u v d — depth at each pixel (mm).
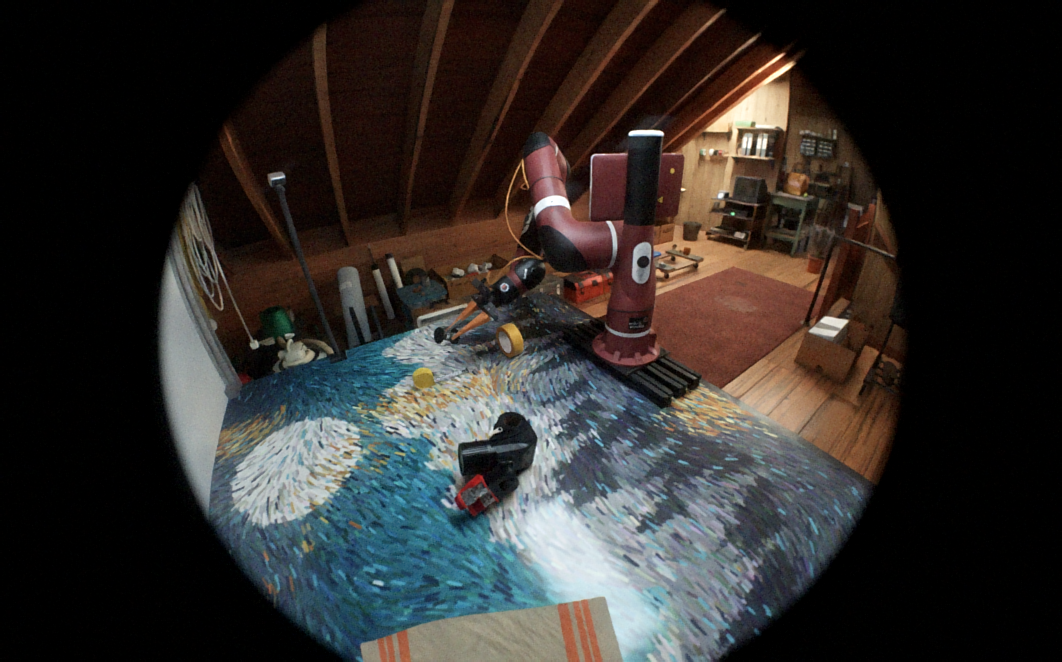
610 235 873
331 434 829
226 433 825
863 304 2835
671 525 591
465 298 2708
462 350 1159
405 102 1621
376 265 2773
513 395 939
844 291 2722
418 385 968
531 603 491
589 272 3196
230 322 2343
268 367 2050
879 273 2611
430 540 588
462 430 832
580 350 1114
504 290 965
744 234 4355
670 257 4132
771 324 2565
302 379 1045
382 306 3004
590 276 3096
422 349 1177
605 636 440
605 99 2197
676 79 2144
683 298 3053
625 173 787
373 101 1526
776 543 532
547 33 1481
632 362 956
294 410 912
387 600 492
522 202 3338
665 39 1673
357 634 438
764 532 554
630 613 467
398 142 1909
